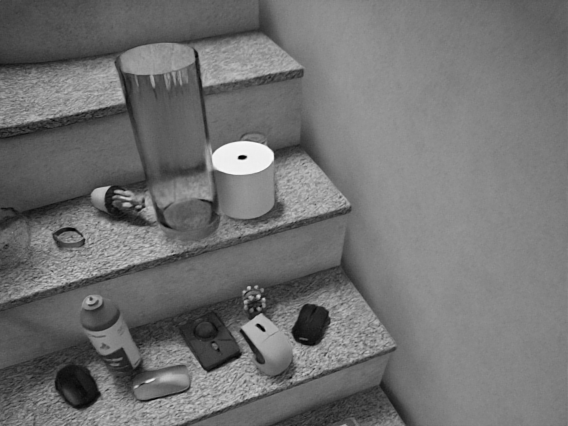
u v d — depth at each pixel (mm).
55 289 782
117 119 850
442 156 662
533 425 663
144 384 844
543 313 578
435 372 881
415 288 852
